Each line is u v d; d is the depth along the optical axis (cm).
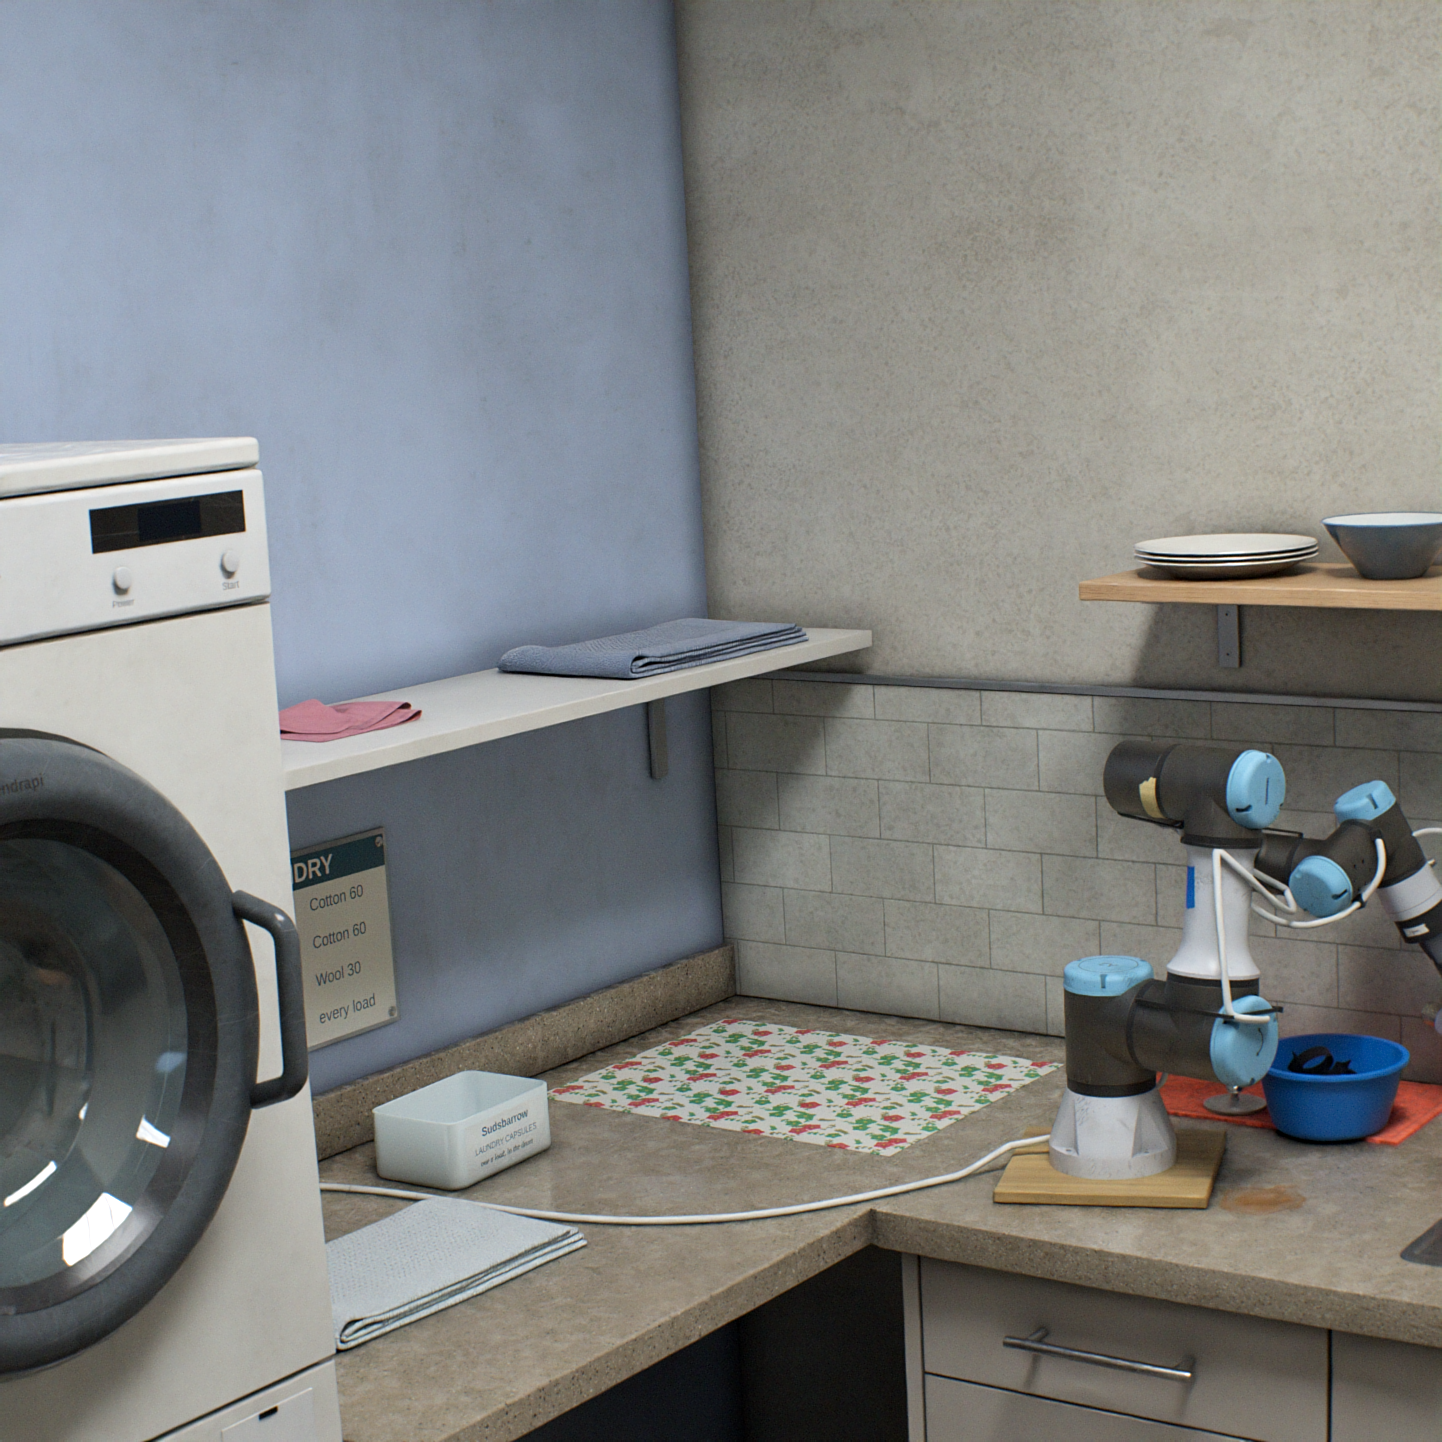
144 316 267.0
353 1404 224.4
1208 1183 263.8
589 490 324.7
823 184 324.2
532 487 316.2
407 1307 242.0
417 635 301.8
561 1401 229.2
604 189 323.9
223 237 274.9
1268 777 257.3
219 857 200.2
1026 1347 257.9
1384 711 291.8
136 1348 195.5
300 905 288.5
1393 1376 239.8
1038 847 320.7
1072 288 306.8
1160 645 307.6
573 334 320.7
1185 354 299.8
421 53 296.9
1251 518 298.3
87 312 261.0
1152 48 295.8
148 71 265.3
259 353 280.0
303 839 289.0
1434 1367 237.2
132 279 265.4
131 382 266.1
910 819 330.8
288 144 281.5
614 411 327.7
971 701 322.9
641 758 335.5
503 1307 245.3
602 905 330.8
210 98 272.2
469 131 304.0
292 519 285.2
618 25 324.3
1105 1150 266.6
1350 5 281.3
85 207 260.0
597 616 327.2
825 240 325.4
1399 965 295.4
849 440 328.0
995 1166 277.4
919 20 312.7
